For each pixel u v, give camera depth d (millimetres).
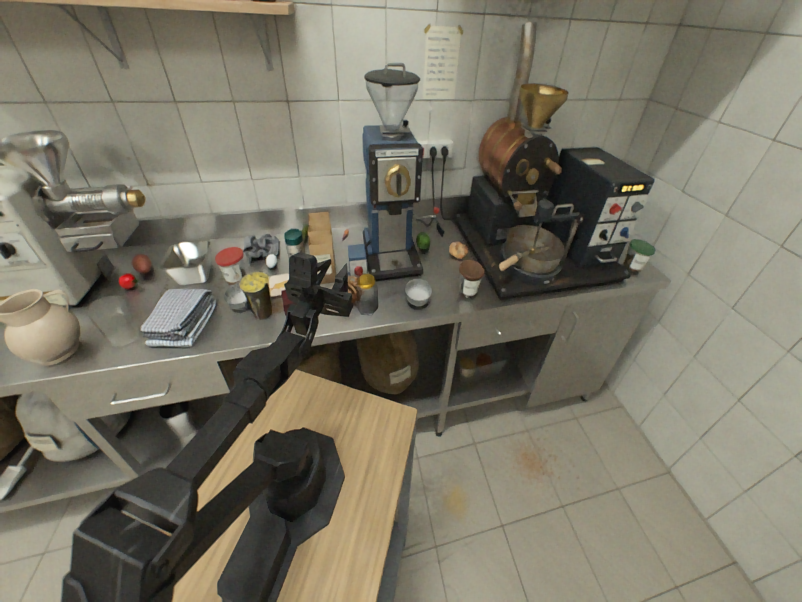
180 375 999
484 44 1237
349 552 604
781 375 1144
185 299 1006
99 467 1268
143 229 1284
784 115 1080
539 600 1220
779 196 1109
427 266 1308
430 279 1248
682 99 1390
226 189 1297
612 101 1496
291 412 799
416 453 1593
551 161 1185
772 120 1111
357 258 1153
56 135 939
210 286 1159
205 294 1028
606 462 1604
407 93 1266
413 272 1238
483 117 1391
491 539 1352
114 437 1141
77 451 1228
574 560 1314
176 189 1253
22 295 851
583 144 1583
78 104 1046
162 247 1315
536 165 1214
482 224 1395
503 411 1779
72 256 1033
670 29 1379
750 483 1264
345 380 1607
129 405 1015
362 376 1628
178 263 1188
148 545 299
